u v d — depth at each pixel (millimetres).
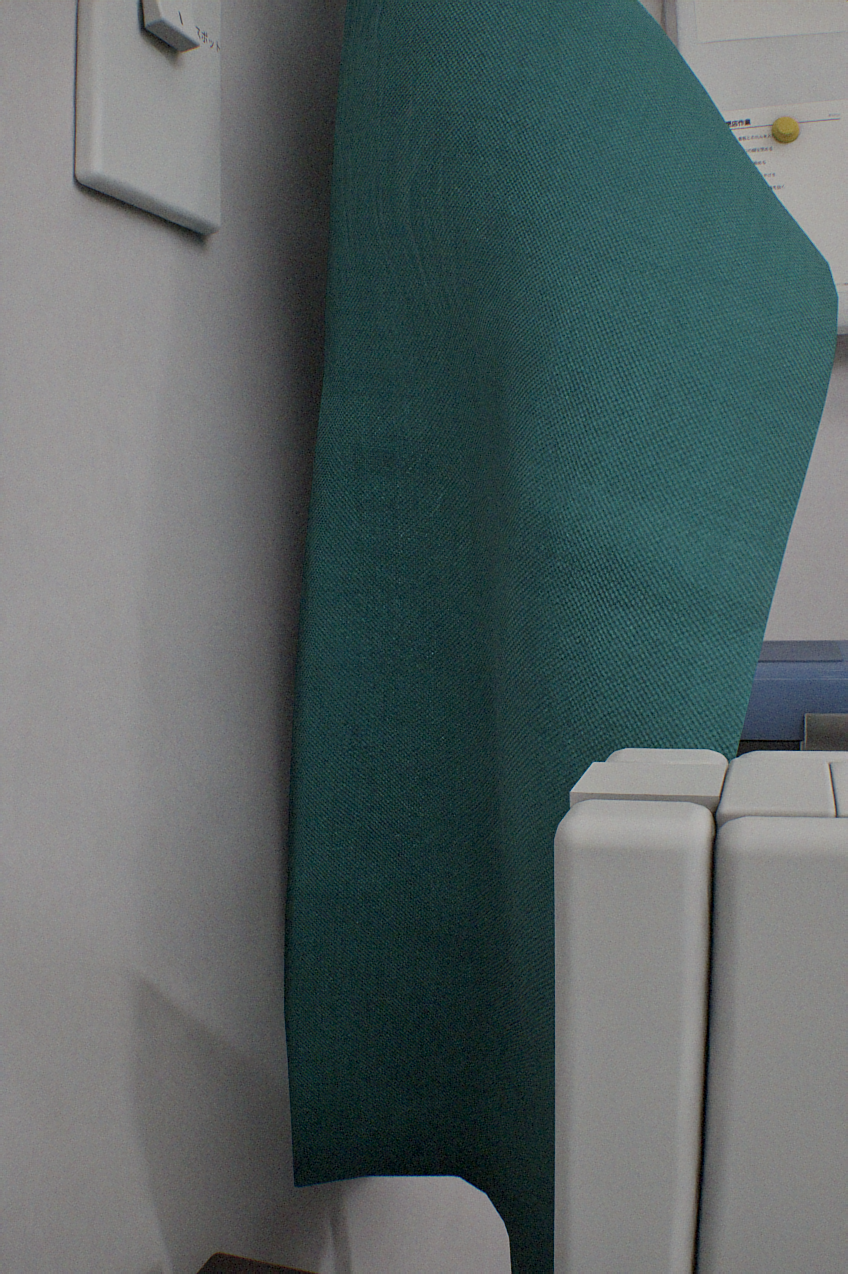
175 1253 310
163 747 317
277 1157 379
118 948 292
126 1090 291
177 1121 316
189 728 332
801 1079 111
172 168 304
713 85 1147
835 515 1162
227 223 353
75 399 277
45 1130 256
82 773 279
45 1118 256
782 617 1189
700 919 114
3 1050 243
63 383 272
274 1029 381
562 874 118
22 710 257
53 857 266
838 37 1100
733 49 1136
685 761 143
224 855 351
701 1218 118
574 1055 119
